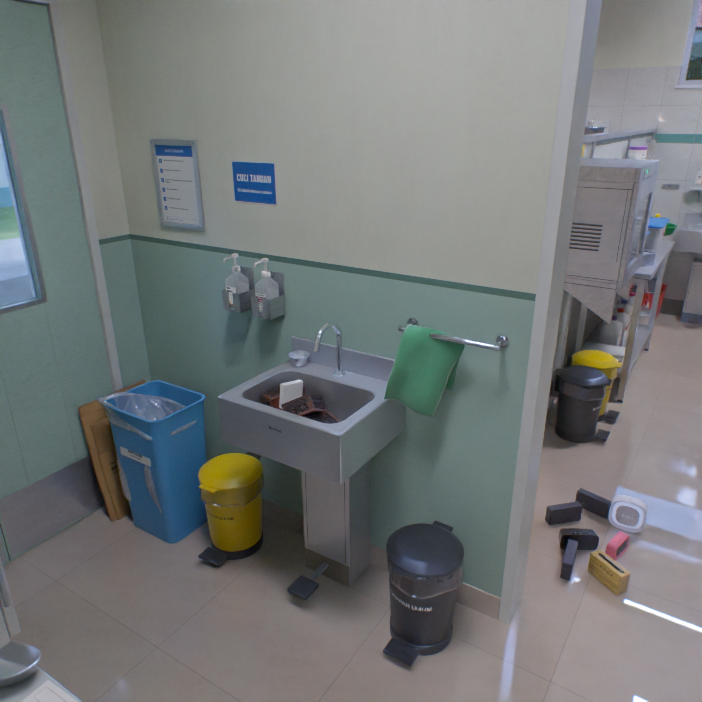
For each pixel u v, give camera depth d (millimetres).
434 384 1925
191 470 2556
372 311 2064
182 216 2414
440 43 1653
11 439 2378
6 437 2359
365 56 1783
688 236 4896
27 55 2141
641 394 3968
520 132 1614
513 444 1932
